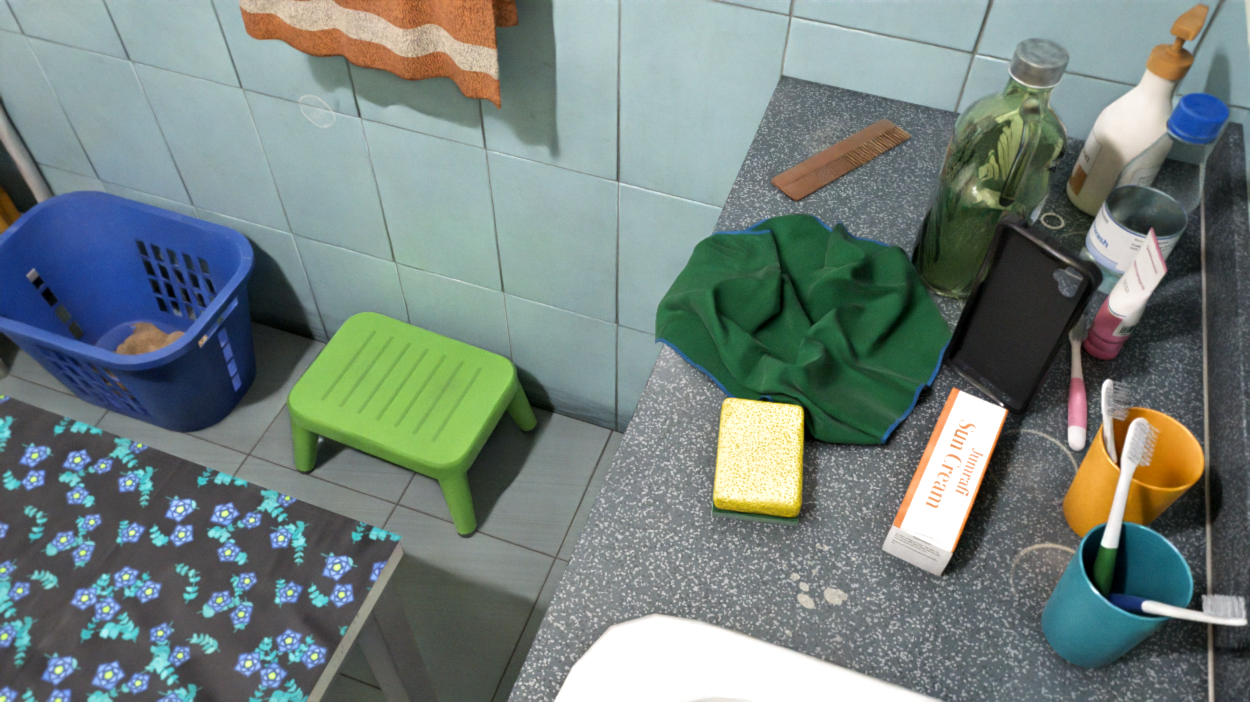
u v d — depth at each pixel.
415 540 1.700
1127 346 0.900
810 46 1.123
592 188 1.406
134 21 1.475
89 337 1.945
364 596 0.705
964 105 1.111
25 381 1.906
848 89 1.141
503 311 1.694
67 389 1.895
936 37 1.063
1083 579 0.648
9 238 1.745
